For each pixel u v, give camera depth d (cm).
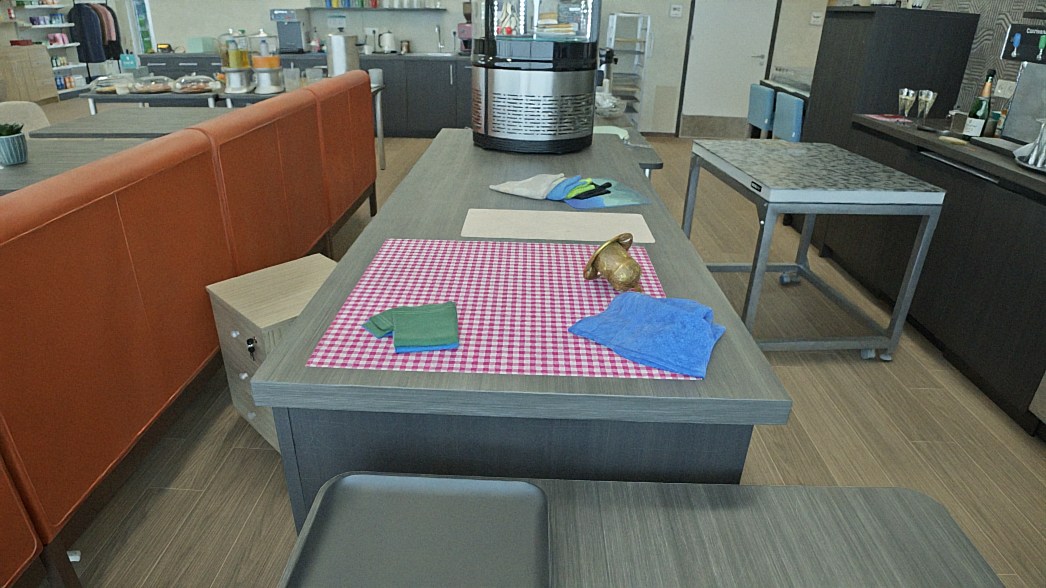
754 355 95.6
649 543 77.3
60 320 133.2
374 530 75.8
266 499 182.2
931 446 210.9
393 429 90.2
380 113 531.0
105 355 148.7
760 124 470.6
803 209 229.4
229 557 162.0
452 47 695.2
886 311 310.4
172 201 176.7
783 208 228.6
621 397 85.1
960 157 249.2
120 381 155.0
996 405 234.2
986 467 200.5
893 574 72.7
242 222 222.2
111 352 151.1
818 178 240.4
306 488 95.9
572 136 221.7
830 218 365.9
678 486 86.9
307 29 676.1
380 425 90.0
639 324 98.2
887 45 323.5
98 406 146.5
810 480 195.0
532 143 218.3
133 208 158.2
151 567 157.5
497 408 86.5
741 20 672.3
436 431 90.1
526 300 111.6
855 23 338.8
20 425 121.8
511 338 98.7
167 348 176.3
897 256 295.6
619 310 104.5
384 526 76.5
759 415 85.8
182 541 166.1
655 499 84.5
